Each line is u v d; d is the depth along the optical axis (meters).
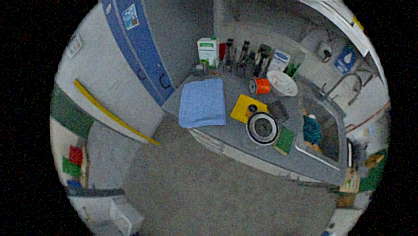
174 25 0.245
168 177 0.994
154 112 1.108
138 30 0.181
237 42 0.503
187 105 0.376
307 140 0.449
